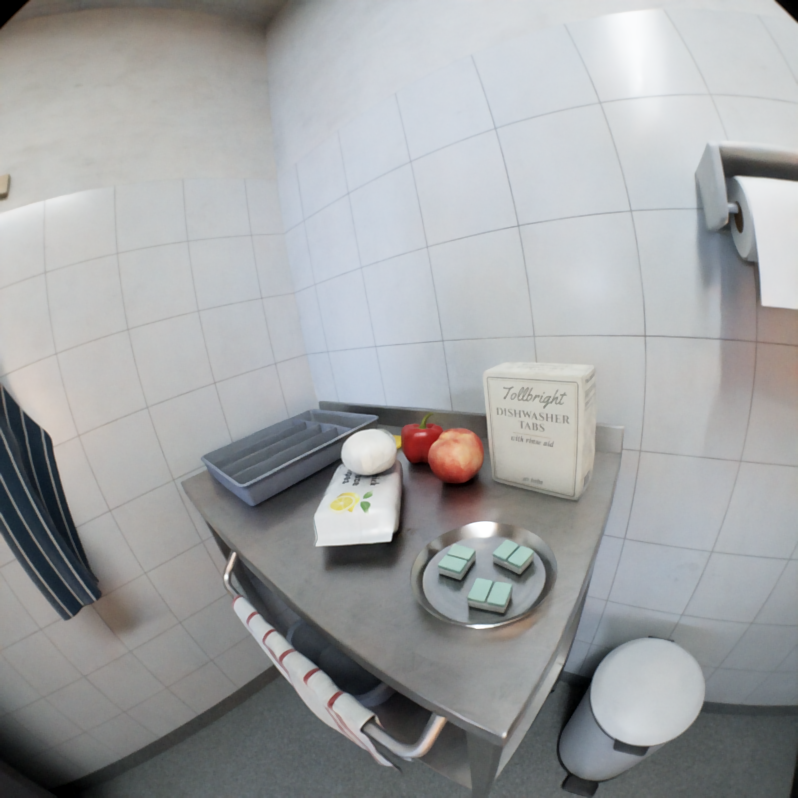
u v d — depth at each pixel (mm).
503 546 335
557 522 376
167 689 612
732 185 192
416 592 301
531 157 418
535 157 414
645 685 371
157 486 676
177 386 710
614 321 444
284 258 906
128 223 536
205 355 762
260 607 823
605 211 385
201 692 700
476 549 362
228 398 824
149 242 593
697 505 417
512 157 437
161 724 557
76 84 248
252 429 887
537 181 432
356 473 472
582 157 366
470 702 188
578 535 343
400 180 590
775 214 147
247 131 716
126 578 588
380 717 624
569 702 681
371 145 593
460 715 178
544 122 373
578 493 399
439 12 341
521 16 272
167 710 590
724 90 147
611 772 346
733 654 364
